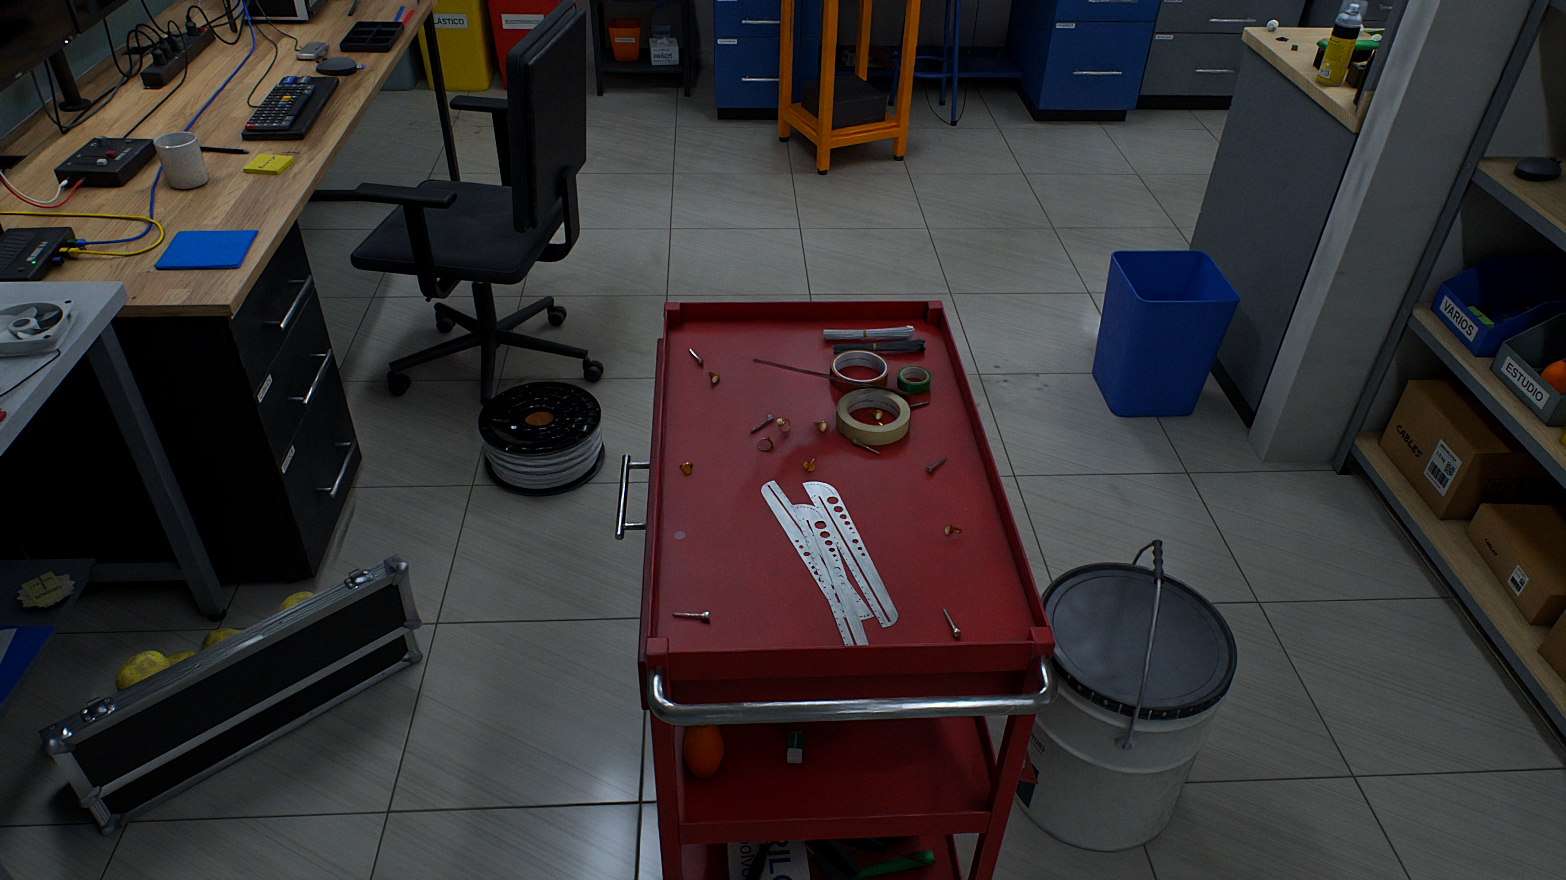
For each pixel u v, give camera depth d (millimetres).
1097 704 1716
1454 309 2409
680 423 1531
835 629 1235
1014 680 1277
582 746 2079
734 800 1424
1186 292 3017
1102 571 1931
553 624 2320
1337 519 2665
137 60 2831
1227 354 3034
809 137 4152
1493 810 2026
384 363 3074
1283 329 2733
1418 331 2478
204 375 2022
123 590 2361
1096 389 3075
